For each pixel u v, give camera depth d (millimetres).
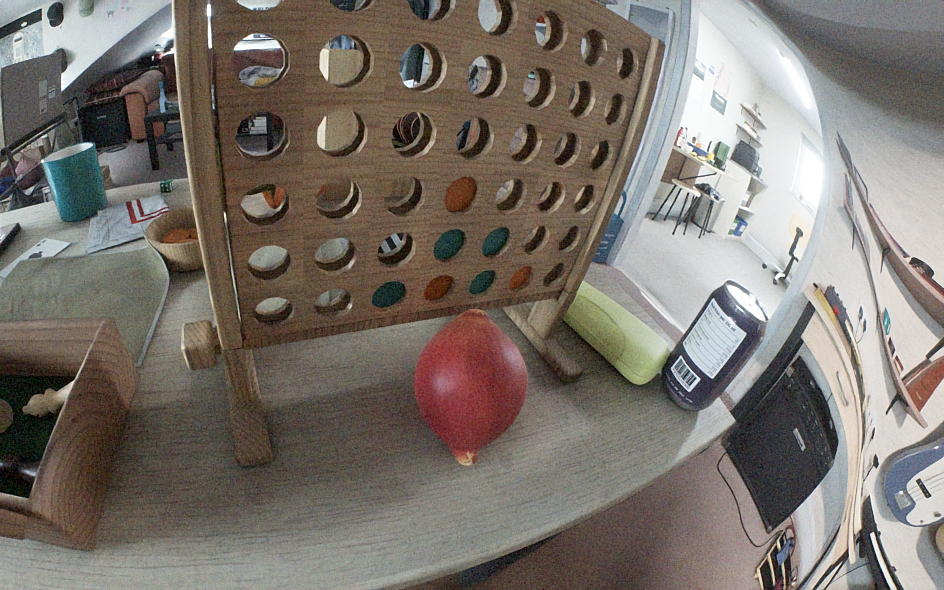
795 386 693
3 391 226
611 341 287
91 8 2060
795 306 847
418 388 223
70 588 147
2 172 2523
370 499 209
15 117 1763
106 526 179
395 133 3097
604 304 312
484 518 201
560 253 242
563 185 202
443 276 231
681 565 738
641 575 744
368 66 141
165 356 279
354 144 165
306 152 150
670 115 1321
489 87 160
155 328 301
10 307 307
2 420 200
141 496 196
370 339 307
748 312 189
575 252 246
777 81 1238
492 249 227
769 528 689
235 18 105
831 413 571
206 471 214
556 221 220
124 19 2265
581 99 174
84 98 3292
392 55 129
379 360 291
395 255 218
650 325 351
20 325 209
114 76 2865
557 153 200
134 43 2960
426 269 216
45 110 2177
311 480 216
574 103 177
